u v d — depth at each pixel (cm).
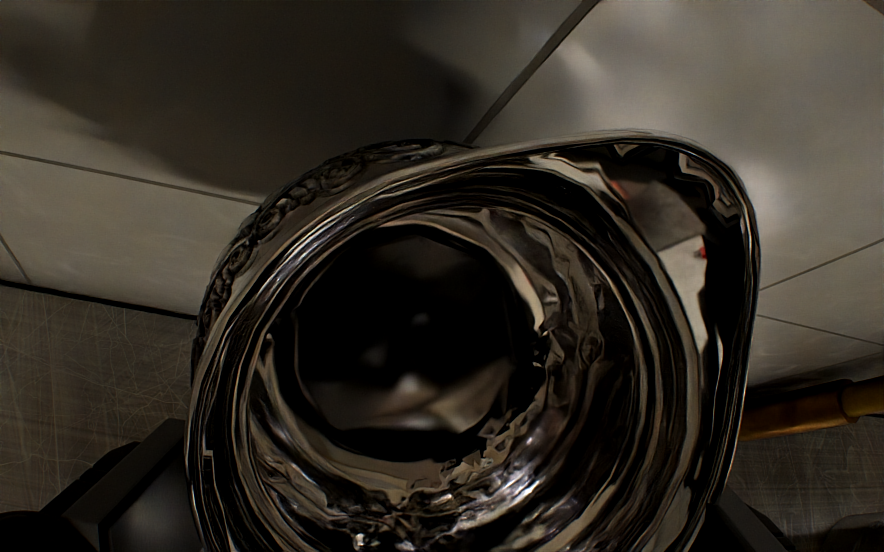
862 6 10.3
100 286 29.3
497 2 11.5
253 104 15.0
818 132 14.3
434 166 7.3
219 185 19.1
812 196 17.3
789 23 11.1
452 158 7.4
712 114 14.2
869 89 12.5
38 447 27.7
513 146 7.5
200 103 15.0
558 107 14.5
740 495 43.1
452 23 12.2
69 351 29.7
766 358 34.7
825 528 45.6
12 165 18.1
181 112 15.4
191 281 27.7
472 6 11.7
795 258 21.5
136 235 23.1
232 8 11.9
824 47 11.6
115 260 25.7
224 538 7.5
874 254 20.6
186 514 9.1
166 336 31.9
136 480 7.7
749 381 40.5
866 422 51.4
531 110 14.7
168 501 8.3
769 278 23.4
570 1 11.3
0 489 26.3
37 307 29.6
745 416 42.6
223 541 7.5
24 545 5.6
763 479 44.4
